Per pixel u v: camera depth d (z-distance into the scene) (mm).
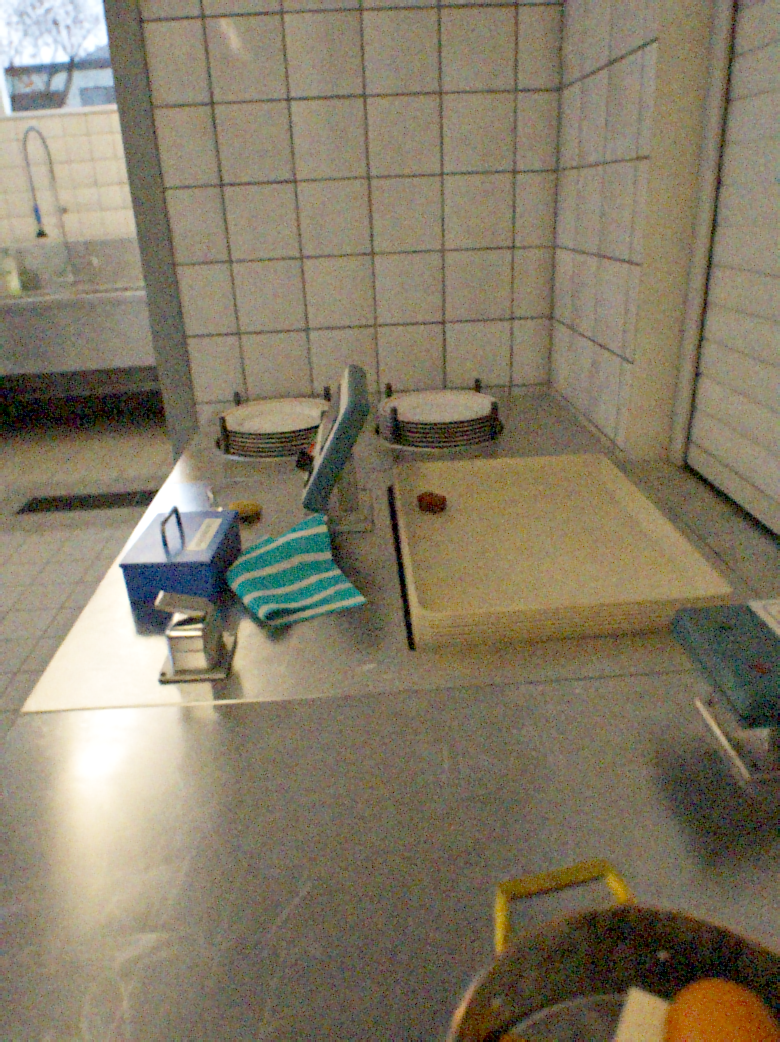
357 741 614
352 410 885
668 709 632
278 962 432
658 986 395
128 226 4656
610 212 1190
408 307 1578
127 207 4608
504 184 1484
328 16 1342
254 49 1359
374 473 1214
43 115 4351
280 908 467
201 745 617
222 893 479
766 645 551
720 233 1011
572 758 584
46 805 557
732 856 487
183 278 1529
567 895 467
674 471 1164
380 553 939
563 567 846
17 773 591
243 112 1404
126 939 449
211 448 1376
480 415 1341
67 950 442
